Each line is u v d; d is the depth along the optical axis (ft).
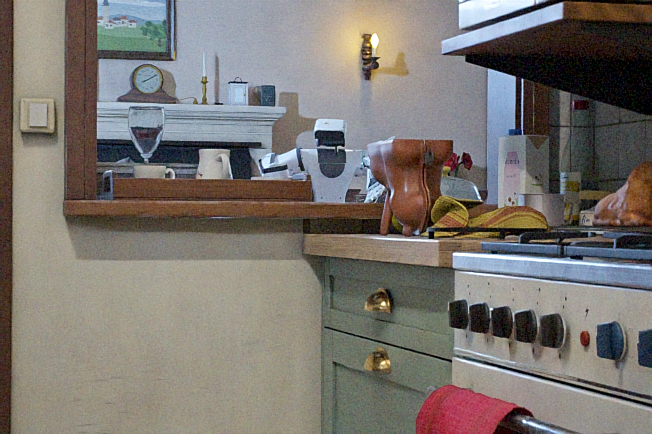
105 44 29.730
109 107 28.844
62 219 9.553
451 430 6.456
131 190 9.812
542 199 9.389
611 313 5.727
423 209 8.757
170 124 29.379
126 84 29.855
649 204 8.393
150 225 9.700
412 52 31.425
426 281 8.001
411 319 8.312
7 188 9.415
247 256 9.868
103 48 29.720
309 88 30.843
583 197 9.534
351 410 9.406
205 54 29.813
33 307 9.504
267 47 30.609
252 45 30.527
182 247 9.755
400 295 8.497
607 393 6.075
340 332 9.563
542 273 6.311
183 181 9.902
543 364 6.329
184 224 9.758
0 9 9.401
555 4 7.670
